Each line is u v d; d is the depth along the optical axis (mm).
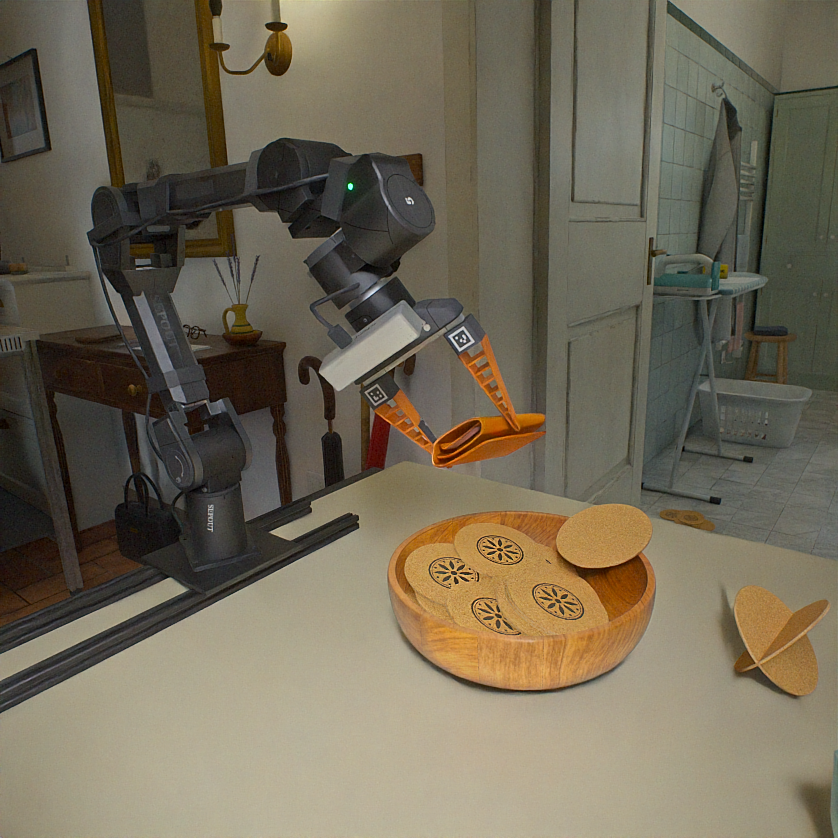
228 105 1781
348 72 1502
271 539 820
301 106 1616
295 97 1622
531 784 471
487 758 497
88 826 445
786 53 4344
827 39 4182
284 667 613
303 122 1625
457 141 1351
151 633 666
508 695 565
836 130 3972
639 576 631
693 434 3554
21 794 472
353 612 701
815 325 4303
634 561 647
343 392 1765
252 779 484
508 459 1612
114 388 1901
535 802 455
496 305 1466
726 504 2644
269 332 1898
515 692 569
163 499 2539
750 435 3457
